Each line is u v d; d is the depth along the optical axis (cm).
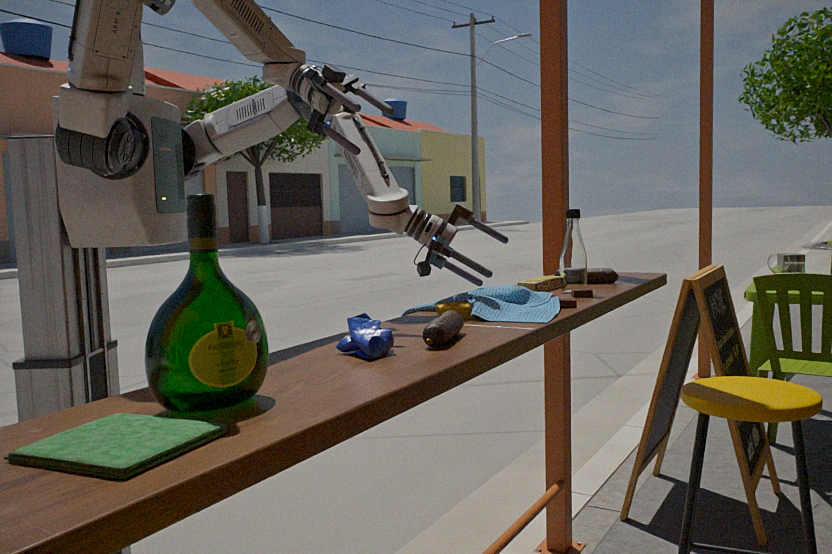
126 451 71.9
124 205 151.6
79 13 131.8
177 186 167.3
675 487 314.3
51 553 56.1
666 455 353.1
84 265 167.3
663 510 291.8
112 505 62.0
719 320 281.8
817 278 301.5
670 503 298.2
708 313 264.1
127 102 141.1
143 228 154.2
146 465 70.0
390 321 153.2
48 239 157.2
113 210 152.0
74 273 162.5
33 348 159.5
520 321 146.9
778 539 264.7
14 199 156.5
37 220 156.8
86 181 151.2
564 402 252.6
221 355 88.0
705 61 477.0
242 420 85.5
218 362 87.9
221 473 71.0
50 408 159.1
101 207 151.8
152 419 82.5
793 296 358.9
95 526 59.3
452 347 124.3
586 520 284.9
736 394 186.5
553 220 248.0
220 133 182.8
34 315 158.8
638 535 271.0
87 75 132.2
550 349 252.9
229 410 89.8
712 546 213.3
